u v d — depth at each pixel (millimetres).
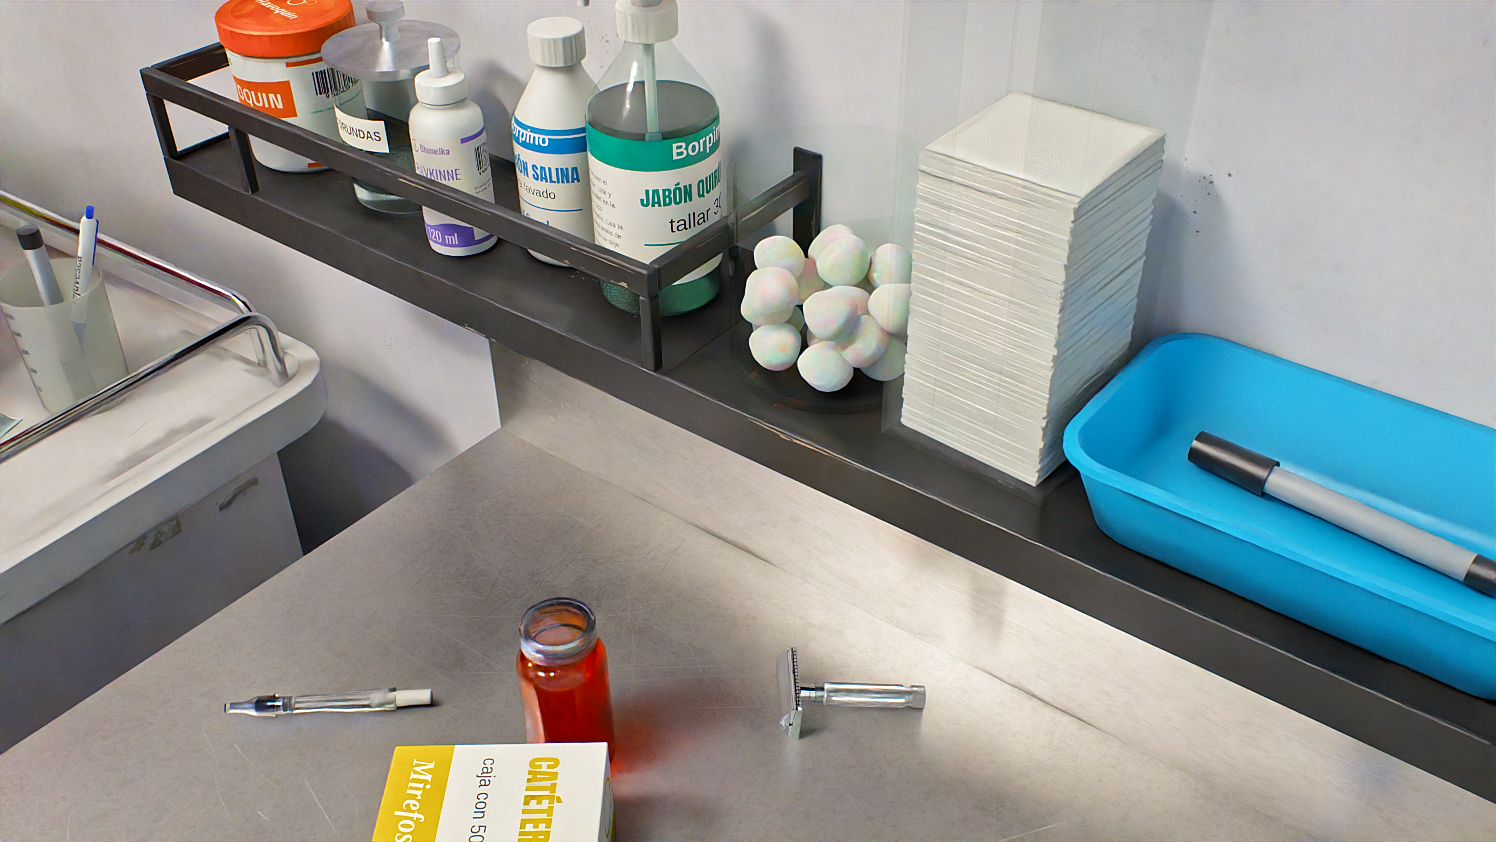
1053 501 668
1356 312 646
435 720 853
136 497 965
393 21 849
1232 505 661
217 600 1181
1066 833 784
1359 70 595
